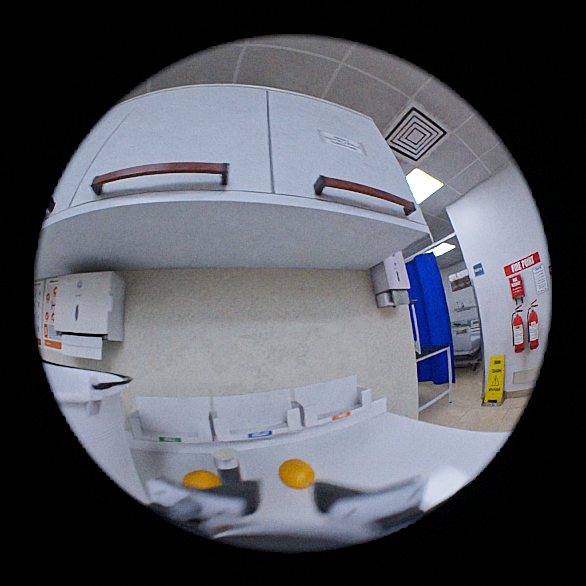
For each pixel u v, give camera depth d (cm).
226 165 32.1
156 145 32.8
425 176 170.5
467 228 194.6
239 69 67.4
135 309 53.9
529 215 96.7
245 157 38.6
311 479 31.8
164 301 57.8
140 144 31.5
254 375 61.0
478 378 233.3
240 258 61.0
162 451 43.4
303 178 41.7
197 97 40.9
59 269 39.3
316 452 49.0
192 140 35.8
